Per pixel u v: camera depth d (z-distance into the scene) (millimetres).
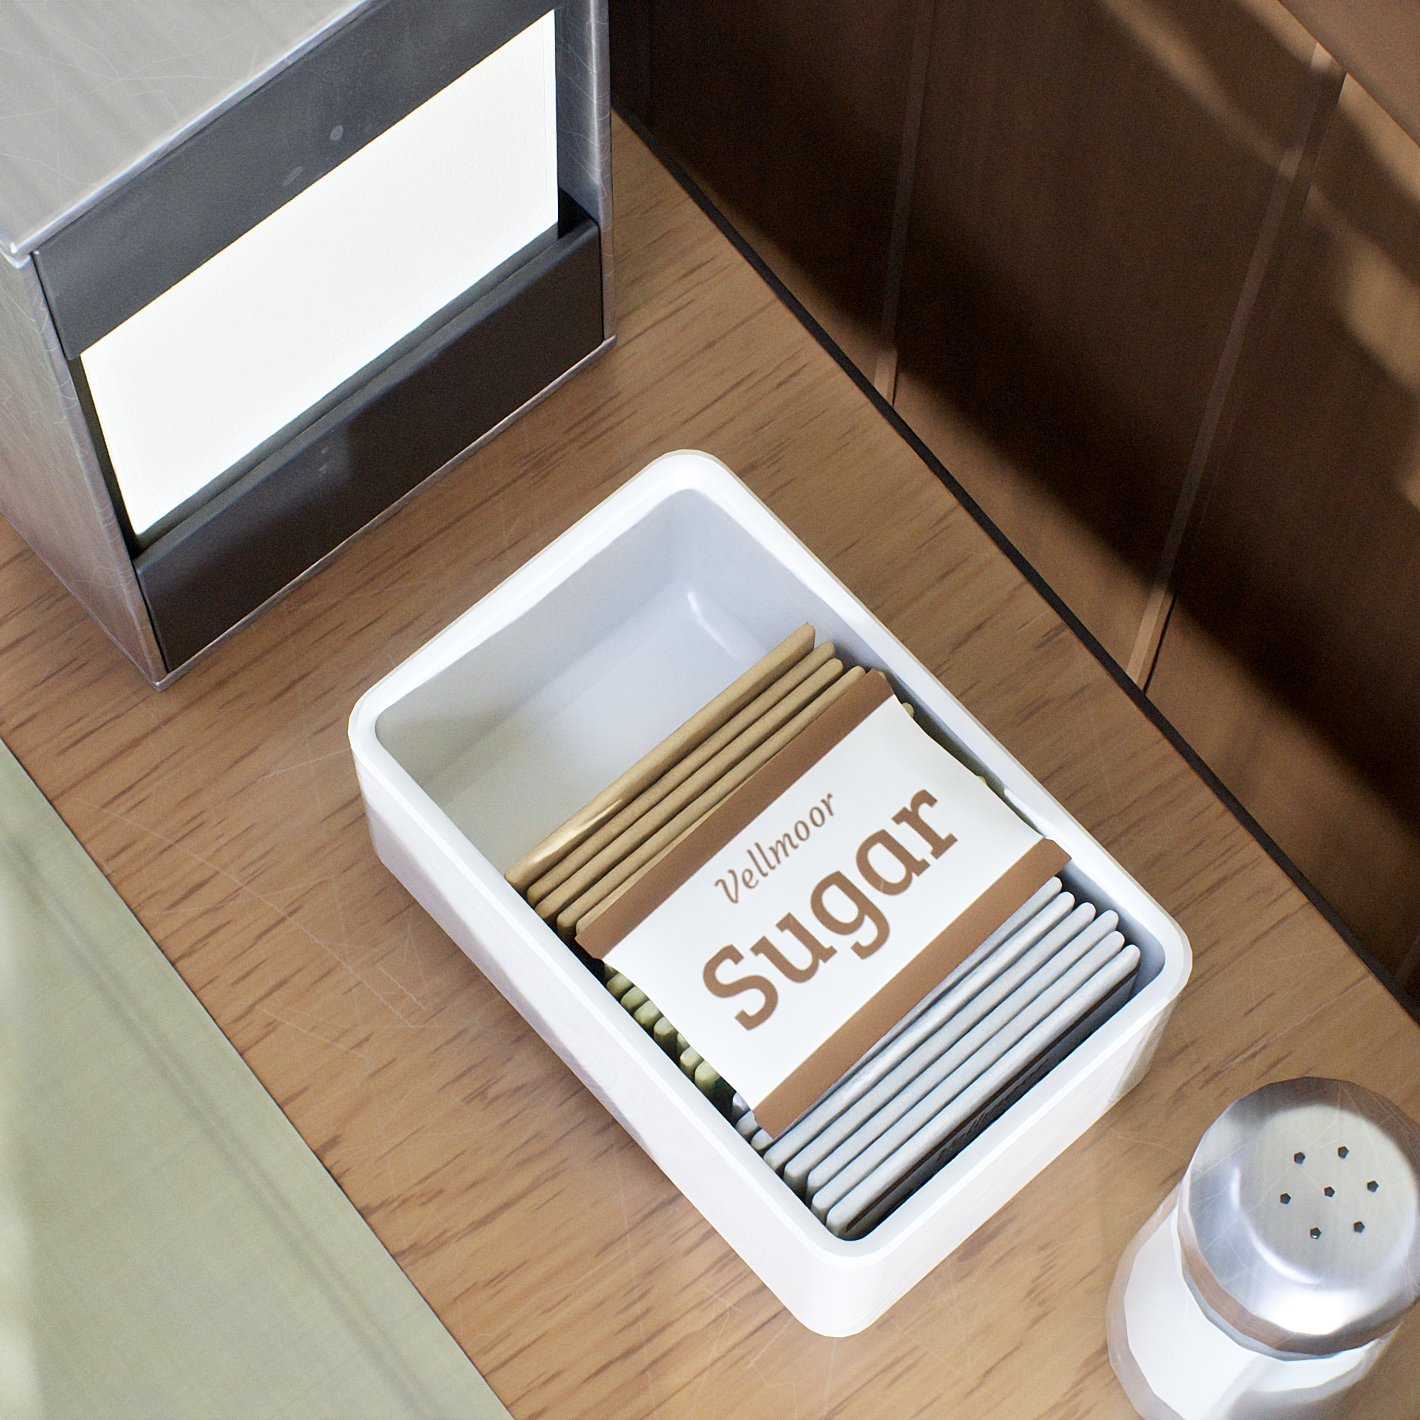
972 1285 575
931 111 720
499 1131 583
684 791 555
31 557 619
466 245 574
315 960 593
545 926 544
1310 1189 493
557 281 597
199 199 495
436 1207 578
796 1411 567
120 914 595
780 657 561
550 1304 573
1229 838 603
